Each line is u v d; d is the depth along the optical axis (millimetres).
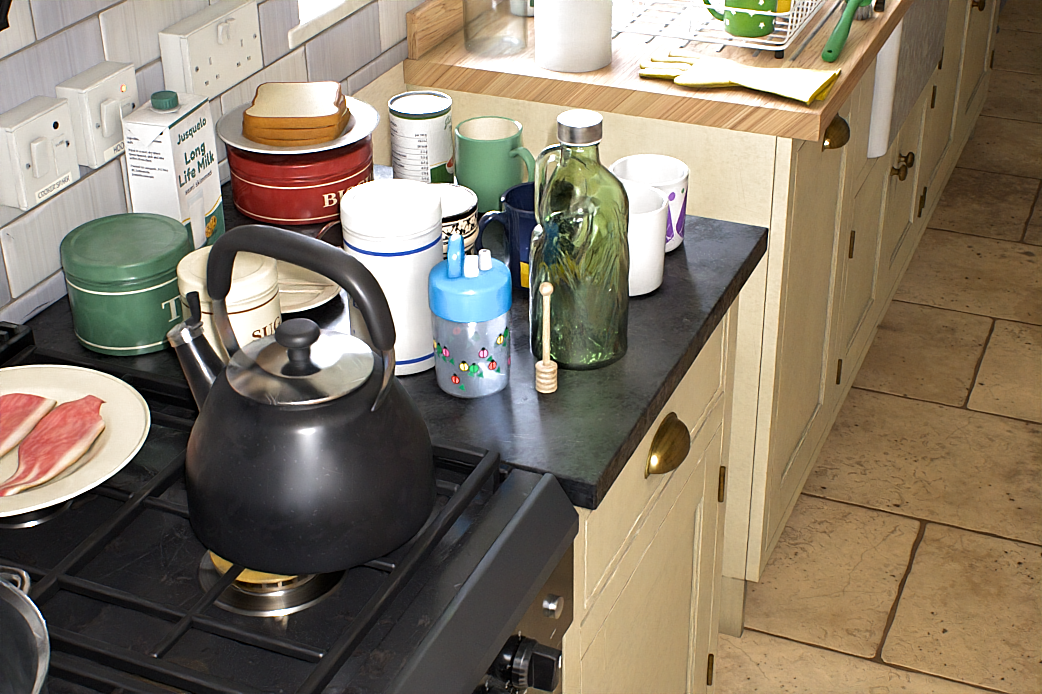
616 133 2202
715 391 1810
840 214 2543
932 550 2734
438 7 2304
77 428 1360
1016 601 2609
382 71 2220
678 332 1562
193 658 1167
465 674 1173
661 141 2180
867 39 2330
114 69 1605
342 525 1173
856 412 3130
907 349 3345
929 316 3471
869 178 2736
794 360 2447
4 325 1507
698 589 1917
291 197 1773
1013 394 3180
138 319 1517
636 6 2412
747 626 2566
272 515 1164
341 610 1214
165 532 1305
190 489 1215
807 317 2481
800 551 2738
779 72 2167
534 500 1313
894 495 2880
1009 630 2545
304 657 1120
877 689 2428
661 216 1592
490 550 1253
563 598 1371
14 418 1375
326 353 1206
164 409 1475
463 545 1263
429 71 2278
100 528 1248
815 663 2483
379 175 1915
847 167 2518
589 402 1450
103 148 1600
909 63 2733
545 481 1336
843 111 2399
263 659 1165
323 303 1594
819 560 2715
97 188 1668
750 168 2144
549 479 1339
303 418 1161
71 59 1588
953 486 2901
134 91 1630
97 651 1122
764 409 2316
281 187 1768
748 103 2107
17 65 1515
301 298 1626
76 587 1190
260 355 1206
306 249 1139
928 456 2989
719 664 2485
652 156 1734
